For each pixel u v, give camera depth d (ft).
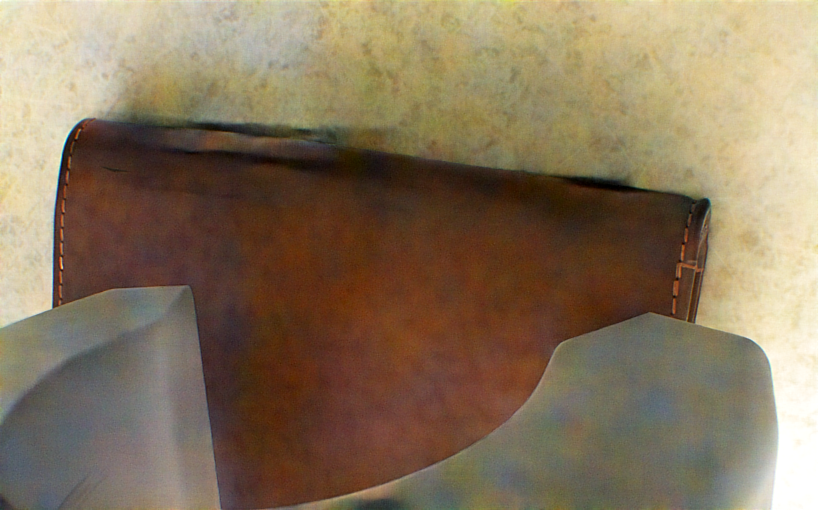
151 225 0.712
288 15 0.719
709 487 0.367
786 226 0.650
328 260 0.679
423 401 0.680
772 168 0.647
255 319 0.703
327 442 0.706
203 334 0.717
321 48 0.716
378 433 0.694
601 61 0.666
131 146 0.713
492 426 0.669
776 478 0.677
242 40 0.732
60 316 0.539
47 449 0.457
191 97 0.750
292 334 0.697
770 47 0.636
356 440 0.699
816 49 0.629
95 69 0.768
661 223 0.619
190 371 0.593
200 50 0.742
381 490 0.368
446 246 0.655
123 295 0.579
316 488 0.715
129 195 0.712
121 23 0.756
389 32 0.701
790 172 0.645
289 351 0.700
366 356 0.685
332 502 0.363
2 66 0.789
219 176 0.693
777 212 0.651
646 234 0.621
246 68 0.734
